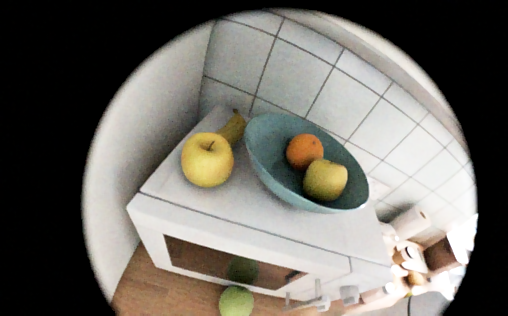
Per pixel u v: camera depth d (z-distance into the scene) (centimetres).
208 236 22.7
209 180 23.2
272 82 42.4
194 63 35.0
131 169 28.6
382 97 42.1
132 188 30.9
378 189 65.3
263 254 25.4
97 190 21.1
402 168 57.8
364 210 40.1
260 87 43.5
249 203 27.7
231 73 41.3
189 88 38.5
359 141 52.4
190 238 23.8
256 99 46.0
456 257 70.4
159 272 38.7
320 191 28.7
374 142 52.0
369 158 56.5
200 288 40.5
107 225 25.8
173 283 38.6
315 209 23.9
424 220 63.0
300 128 38.3
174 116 37.2
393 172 59.6
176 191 23.8
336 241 30.5
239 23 32.4
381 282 31.0
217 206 25.1
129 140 25.1
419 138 48.6
